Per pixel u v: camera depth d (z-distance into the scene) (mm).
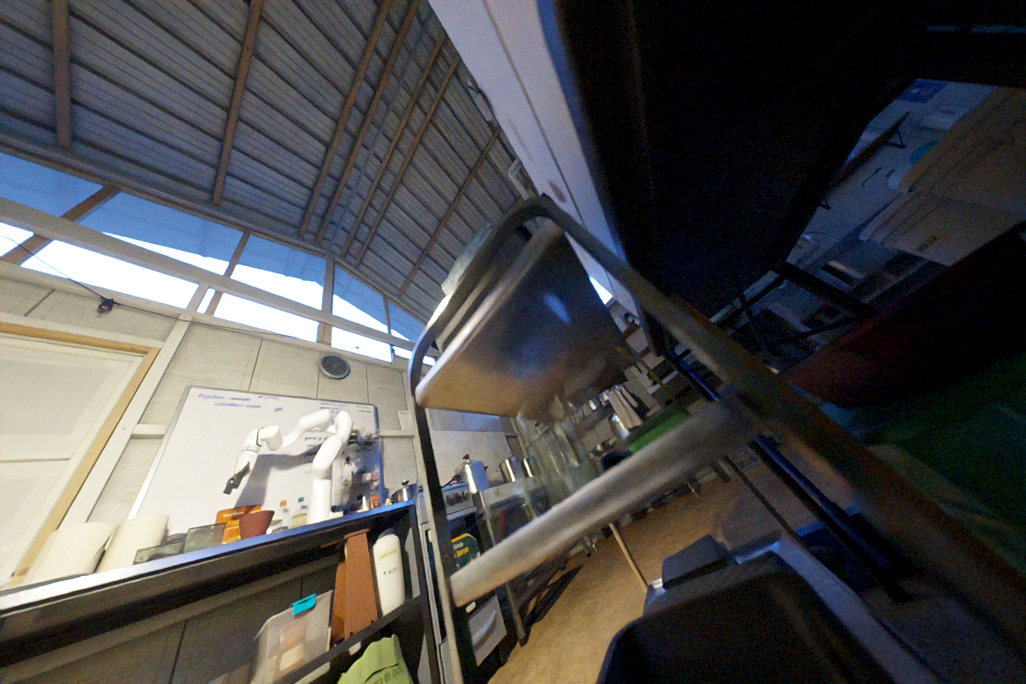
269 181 2484
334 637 1073
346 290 3686
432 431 2621
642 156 253
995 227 495
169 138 1945
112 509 1049
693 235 425
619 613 1125
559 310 432
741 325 2159
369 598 1102
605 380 850
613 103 217
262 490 1381
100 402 1204
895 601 509
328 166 2636
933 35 348
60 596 641
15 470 960
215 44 1788
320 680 1180
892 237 612
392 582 1232
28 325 1142
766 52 249
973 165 423
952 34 337
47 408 1090
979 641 391
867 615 317
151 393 1299
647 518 2523
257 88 2038
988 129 402
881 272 1815
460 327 476
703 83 241
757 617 317
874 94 351
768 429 2262
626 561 1710
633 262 400
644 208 321
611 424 2779
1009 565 244
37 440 1029
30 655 762
